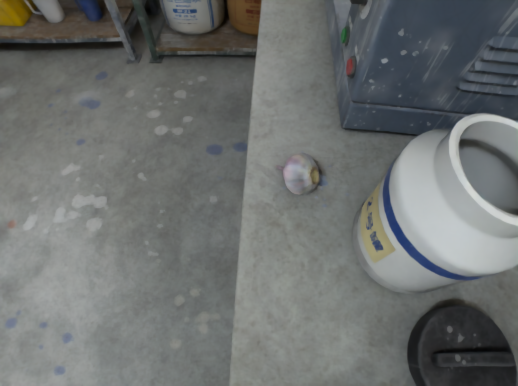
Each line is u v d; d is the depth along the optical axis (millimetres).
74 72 1690
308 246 381
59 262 1192
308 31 569
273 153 440
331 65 525
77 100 1589
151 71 1686
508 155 242
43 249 1213
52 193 1333
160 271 1193
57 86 1639
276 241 383
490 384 284
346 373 316
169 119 1527
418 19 271
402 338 332
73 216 1285
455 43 291
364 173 428
